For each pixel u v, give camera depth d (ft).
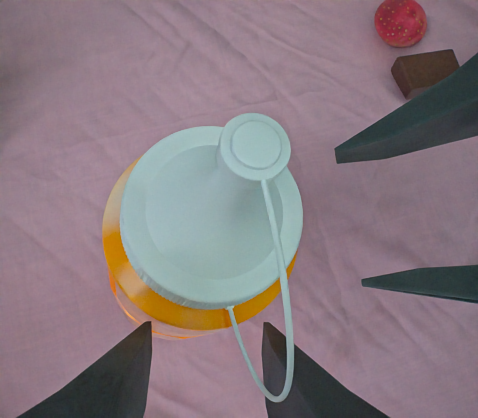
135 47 1.066
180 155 0.326
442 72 1.039
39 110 1.007
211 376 0.884
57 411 0.248
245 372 0.890
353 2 1.146
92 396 0.266
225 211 0.268
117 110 1.019
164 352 0.889
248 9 1.116
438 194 1.018
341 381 0.897
